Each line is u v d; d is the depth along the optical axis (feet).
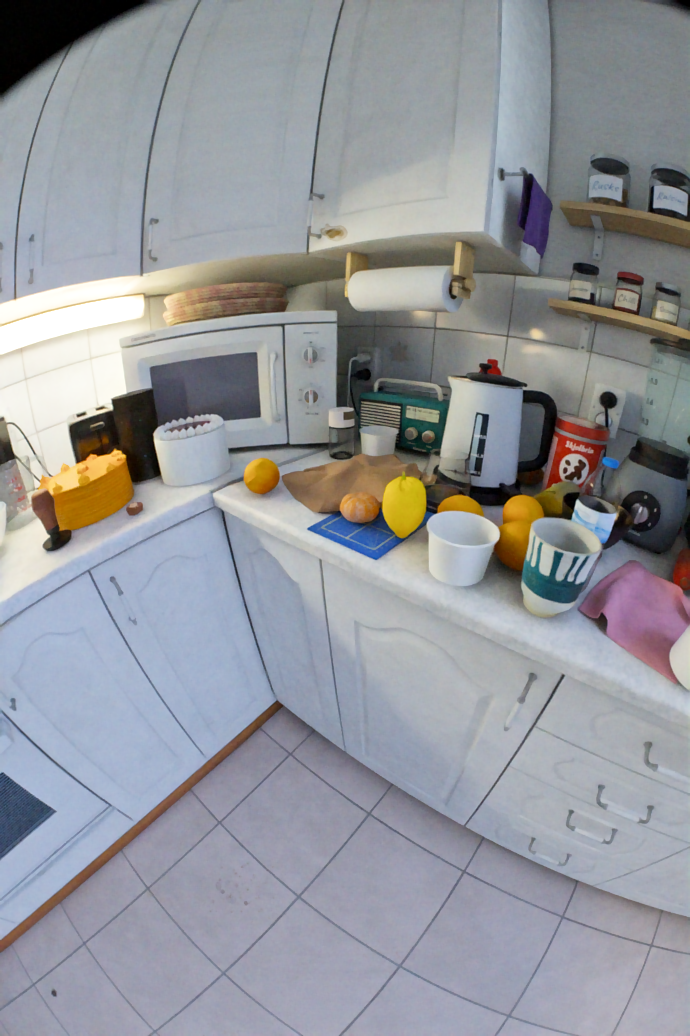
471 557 1.350
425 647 1.739
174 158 1.064
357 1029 1.374
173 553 2.048
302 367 2.375
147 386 2.134
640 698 1.070
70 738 1.616
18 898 0.972
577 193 1.541
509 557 1.478
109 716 1.881
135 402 1.838
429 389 3.073
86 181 0.766
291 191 1.519
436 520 1.507
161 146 0.946
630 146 1.071
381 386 2.811
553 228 1.806
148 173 1.093
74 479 1.603
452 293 1.735
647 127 0.877
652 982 1.454
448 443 2.059
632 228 1.439
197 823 2.754
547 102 1.031
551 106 1.091
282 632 2.601
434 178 1.230
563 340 2.250
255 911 2.174
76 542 1.513
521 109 0.934
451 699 1.824
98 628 1.698
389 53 0.657
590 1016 1.326
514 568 1.518
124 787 2.088
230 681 2.907
